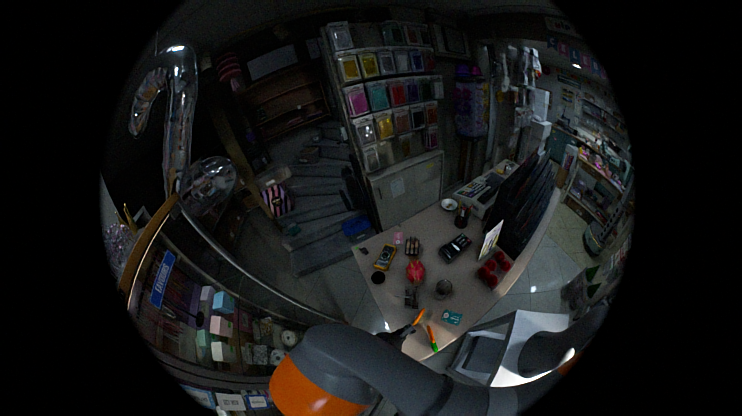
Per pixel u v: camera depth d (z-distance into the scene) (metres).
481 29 0.764
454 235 0.760
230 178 0.347
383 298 0.602
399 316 0.521
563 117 1.432
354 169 1.496
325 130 1.937
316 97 1.876
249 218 3.014
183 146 0.228
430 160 1.615
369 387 0.082
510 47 0.750
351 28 0.760
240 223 2.728
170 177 0.216
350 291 1.465
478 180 0.966
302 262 1.705
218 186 0.318
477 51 1.034
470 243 0.661
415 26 0.789
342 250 1.749
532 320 0.275
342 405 0.055
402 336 0.246
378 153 1.449
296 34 1.249
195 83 0.174
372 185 1.461
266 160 1.709
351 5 0.673
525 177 0.550
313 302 1.410
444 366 0.664
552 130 1.781
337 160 1.824
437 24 0.831
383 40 0.891
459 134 1.399
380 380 0.072
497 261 0.561
